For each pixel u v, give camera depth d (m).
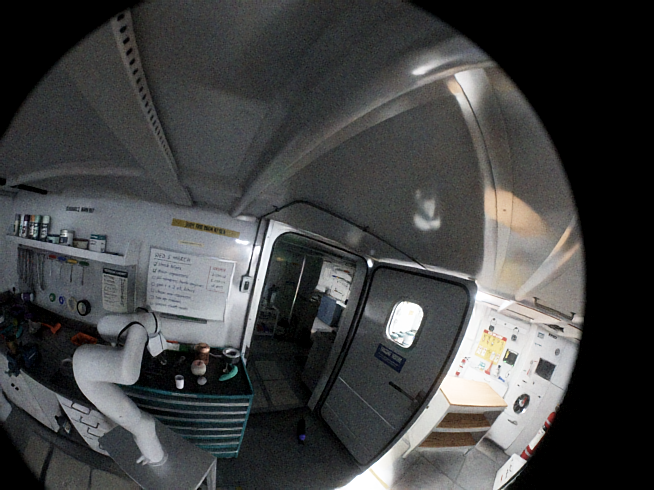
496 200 0.119
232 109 0.191
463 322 0.665
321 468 0.968
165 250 0.923
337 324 5.321
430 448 0.787
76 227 0.632
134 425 0.270
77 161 0.257
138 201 0.798
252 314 1.172
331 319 5.182
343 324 1.702
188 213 0.937
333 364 1.697
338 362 1.690
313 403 1.805
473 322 1.751
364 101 0.101
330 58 0.073
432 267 0.940
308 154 0.297
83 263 0.680
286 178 0.443
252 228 1.099
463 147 0.097
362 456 0.969
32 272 0.427
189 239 0.975
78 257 0.577
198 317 1.085
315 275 3.674
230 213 0.976
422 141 0.141
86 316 0.753
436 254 0.633
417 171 0.214
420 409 0.751
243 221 1.069
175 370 0.815
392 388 1.038
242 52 0.077
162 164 0.349
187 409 0.686
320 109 0.137
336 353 1.699
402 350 1.063
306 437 1.366
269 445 1.213
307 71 0.100
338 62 0.075
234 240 1.076
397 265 1.255
